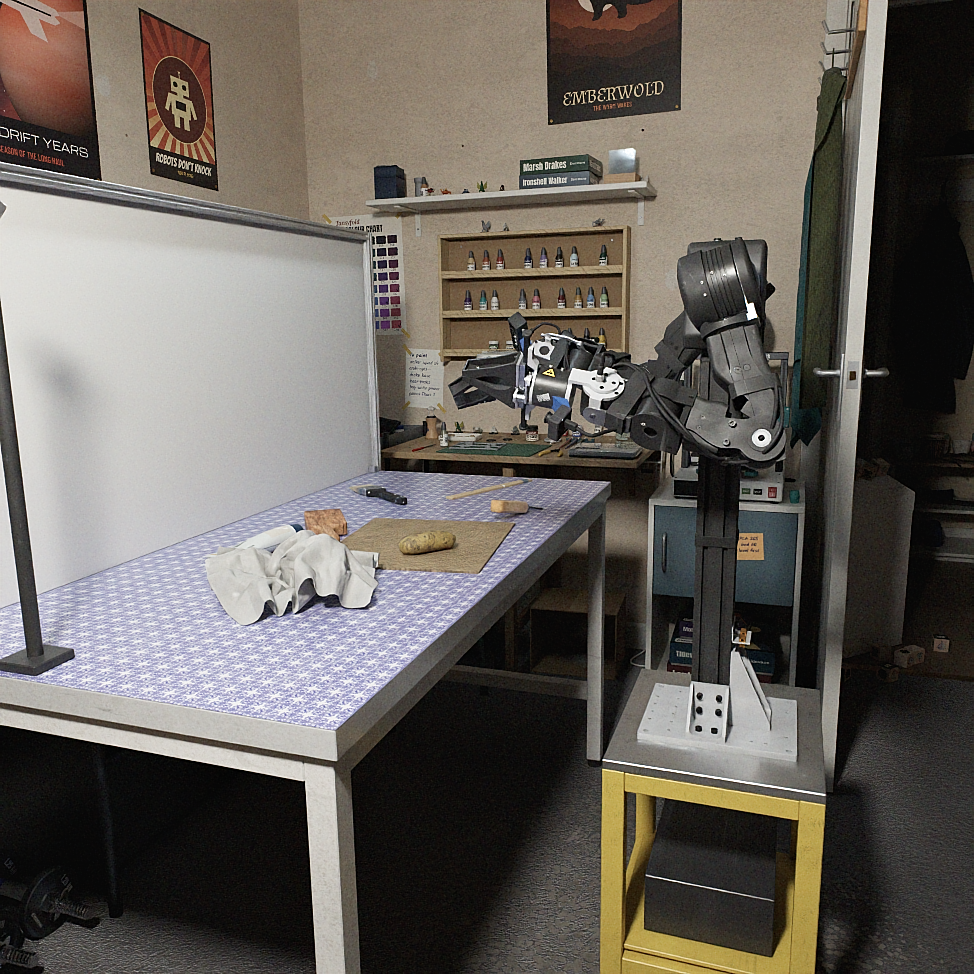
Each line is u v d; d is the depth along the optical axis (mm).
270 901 1715
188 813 2017
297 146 3018
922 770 2166
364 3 2897
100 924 1659
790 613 2770
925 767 2180
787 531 2347
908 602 3416
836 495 1926
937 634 2950
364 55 2931
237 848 1889
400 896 1723
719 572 1346
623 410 1135
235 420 1718
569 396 1157
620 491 2914
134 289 1440
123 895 1741
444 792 2098
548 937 1603
